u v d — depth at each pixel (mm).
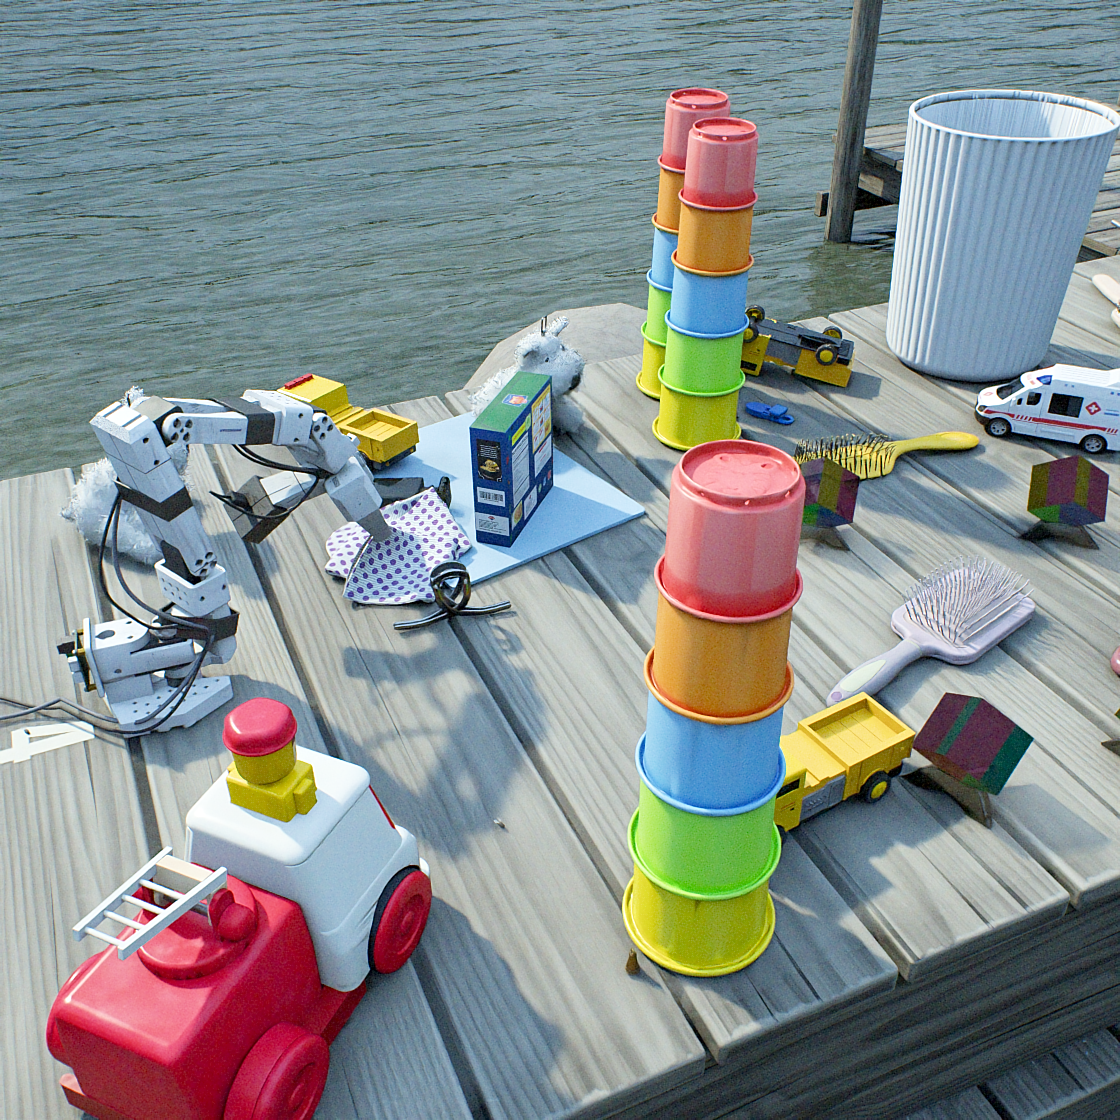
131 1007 611
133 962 634
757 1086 777
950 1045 938
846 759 836
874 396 1424
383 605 1080
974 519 1192
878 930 785
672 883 715
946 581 1024
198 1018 605
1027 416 1304
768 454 617
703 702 636
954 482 1258
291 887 668
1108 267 1768
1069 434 1295
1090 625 1045
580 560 1143
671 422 1309
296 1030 652
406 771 902
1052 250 1339
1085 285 1713
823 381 1460
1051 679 988
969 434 1316
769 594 602
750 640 612
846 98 4120
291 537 1178
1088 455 1297
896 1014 807
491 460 1094
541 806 870
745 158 1141
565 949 765
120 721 926
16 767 910
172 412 851
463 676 995
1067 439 1299
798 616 1064
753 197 1191
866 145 4271
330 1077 693
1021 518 1192
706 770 660
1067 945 864
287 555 1151
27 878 819
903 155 4156
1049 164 1273
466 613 1052
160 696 951
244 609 1076
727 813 669
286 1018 671
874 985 747
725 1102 770
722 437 1312
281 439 923
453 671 1001
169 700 925
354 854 696
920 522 1188
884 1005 792
